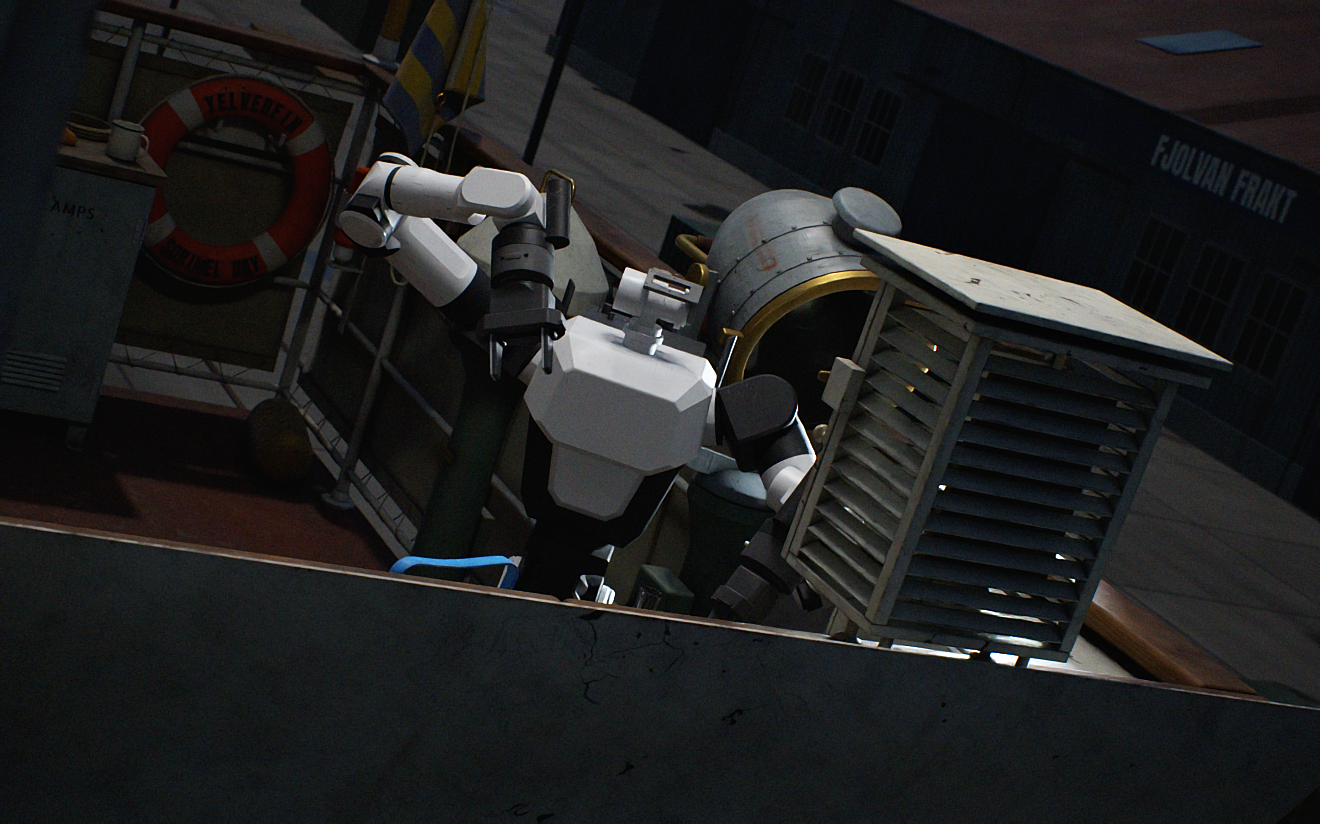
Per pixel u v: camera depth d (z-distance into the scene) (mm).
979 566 2861
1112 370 2931
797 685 2636
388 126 6479
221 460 6326
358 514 6270
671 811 2773
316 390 6625
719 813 2803
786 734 2696
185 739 2433
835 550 2880
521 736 2571
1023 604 2893
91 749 2408
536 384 3432
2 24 700
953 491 2798
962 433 2742
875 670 2670
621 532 3475
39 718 2348
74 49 726
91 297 5884
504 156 5698
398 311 6143
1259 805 3118
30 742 2375
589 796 2705
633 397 3394
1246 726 2973
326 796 2571
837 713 2693
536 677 2495
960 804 2925
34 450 5915
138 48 6231
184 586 2260
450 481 4599
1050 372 2773
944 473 2761
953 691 2736
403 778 2585
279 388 6793
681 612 3936
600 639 2492
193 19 6220
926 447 2755
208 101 6256
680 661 2551
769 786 2782
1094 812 3025
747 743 2691
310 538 5965
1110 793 2992
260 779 2521
